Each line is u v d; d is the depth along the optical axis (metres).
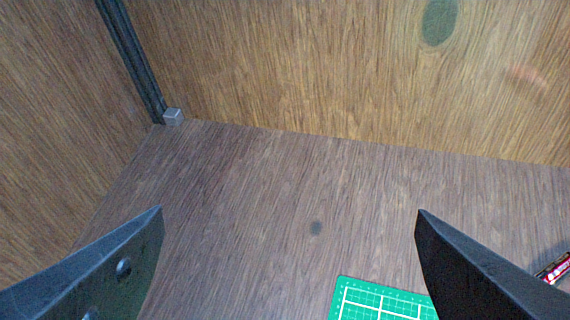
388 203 0.671
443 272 0.105
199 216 0.693
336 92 0.694
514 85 0.592
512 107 0.621
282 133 0.800
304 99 0.727
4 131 0.535
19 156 0.562
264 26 0.634
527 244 0.600
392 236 0.631
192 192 0.728
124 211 0.717
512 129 0.651
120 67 0.735
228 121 0.830
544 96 0.592
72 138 0.650
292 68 0.681
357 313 0.558
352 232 0.643
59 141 0.625
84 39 0.644
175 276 0.626
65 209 0.657
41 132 0.591
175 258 0.646
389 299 0.566
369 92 0.675
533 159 0.686
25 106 0.560
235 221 0.679
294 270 0.612
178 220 0.692
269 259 0.628
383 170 0.715
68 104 0.632
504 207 0.643
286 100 0.741
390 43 0.596
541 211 0.632
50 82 0.594
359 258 0.613
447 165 0.708
